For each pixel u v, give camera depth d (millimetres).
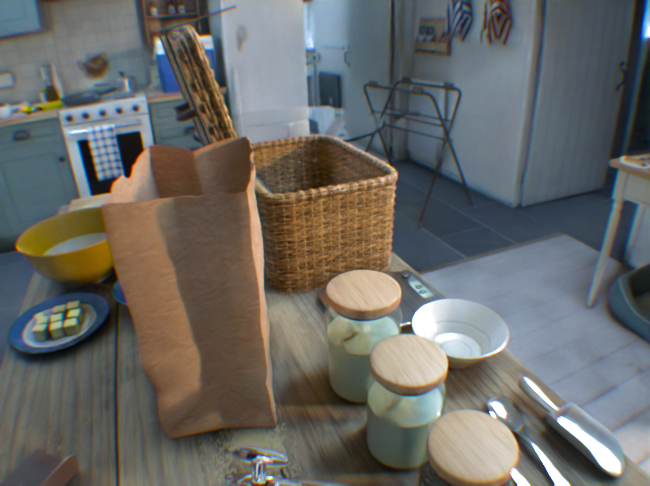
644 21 3365
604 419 1428
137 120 2724
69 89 2995
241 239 470
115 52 3013
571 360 1713
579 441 513
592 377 1616
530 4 2552
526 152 3036
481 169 3375
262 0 2669
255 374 564
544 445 550
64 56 2891
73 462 513
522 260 2465
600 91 2978
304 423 613
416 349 517
